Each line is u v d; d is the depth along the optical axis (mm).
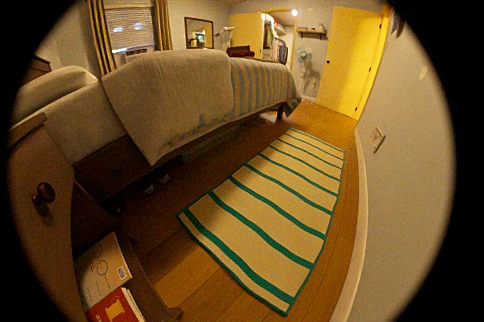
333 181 743
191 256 456
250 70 708
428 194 150
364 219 463
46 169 115
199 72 451
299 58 1979
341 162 892
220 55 507
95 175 345
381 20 657
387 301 113
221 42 2806
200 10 1897
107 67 1354
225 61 526
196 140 676
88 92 253
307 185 730
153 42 1784
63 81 203
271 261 437
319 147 1054
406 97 342
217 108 580
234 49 1470
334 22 1180
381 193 421
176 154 617
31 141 86
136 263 307
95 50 1058
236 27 2374
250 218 588
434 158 150
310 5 1303
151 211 602
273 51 3409
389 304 102
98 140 342
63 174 167
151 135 399
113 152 376
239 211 617
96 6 649
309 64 2105
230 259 448
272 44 3040
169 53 375
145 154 414
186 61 408
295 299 314
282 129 1298
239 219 585
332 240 472
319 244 463
